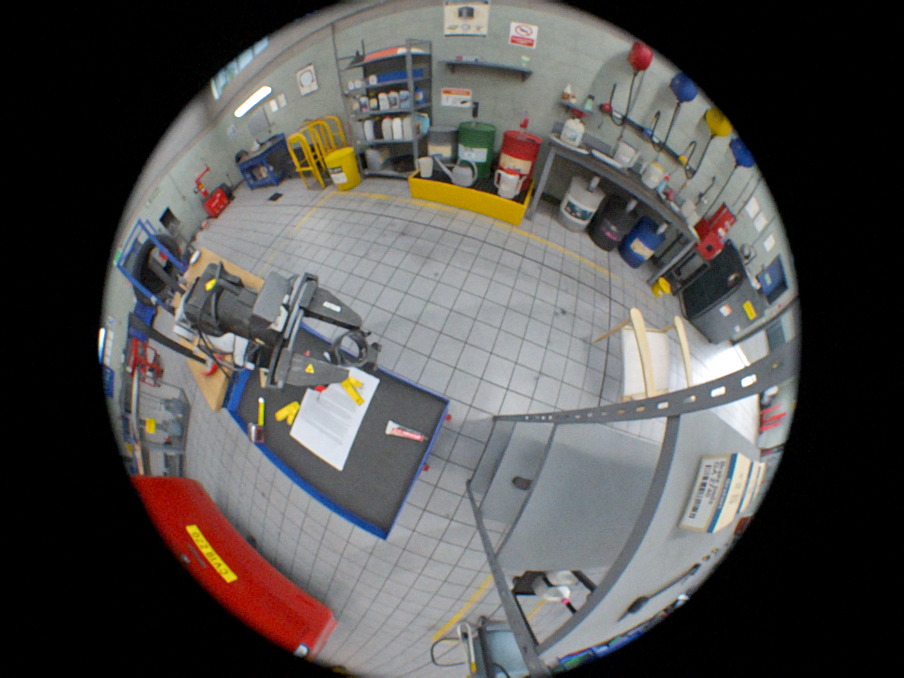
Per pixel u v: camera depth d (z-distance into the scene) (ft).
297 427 1.724
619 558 0.357
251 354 1.511
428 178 6.222
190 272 2.442
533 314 5.351
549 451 1.590
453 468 4.068
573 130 3.368
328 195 7.365
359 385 1.891
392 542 3.334
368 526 1.382
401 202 6.906
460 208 6.780
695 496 0.314
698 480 0.354
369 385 1.914
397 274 5.704
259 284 2.165
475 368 4.844
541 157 5.602
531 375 4.798
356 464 1.648
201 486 2.096
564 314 5.380
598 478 1.464
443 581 2.909
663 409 0.622
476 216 6.629
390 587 2.726
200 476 2.882
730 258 2.619
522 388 4.692
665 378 3.739
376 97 3.951
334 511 1.348
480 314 5.314
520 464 2.626
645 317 5.474
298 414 1.773
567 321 5.309
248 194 8.868
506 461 2.646
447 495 3.842
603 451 1.559
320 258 5.970
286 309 0.649
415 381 4.717
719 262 3.345
